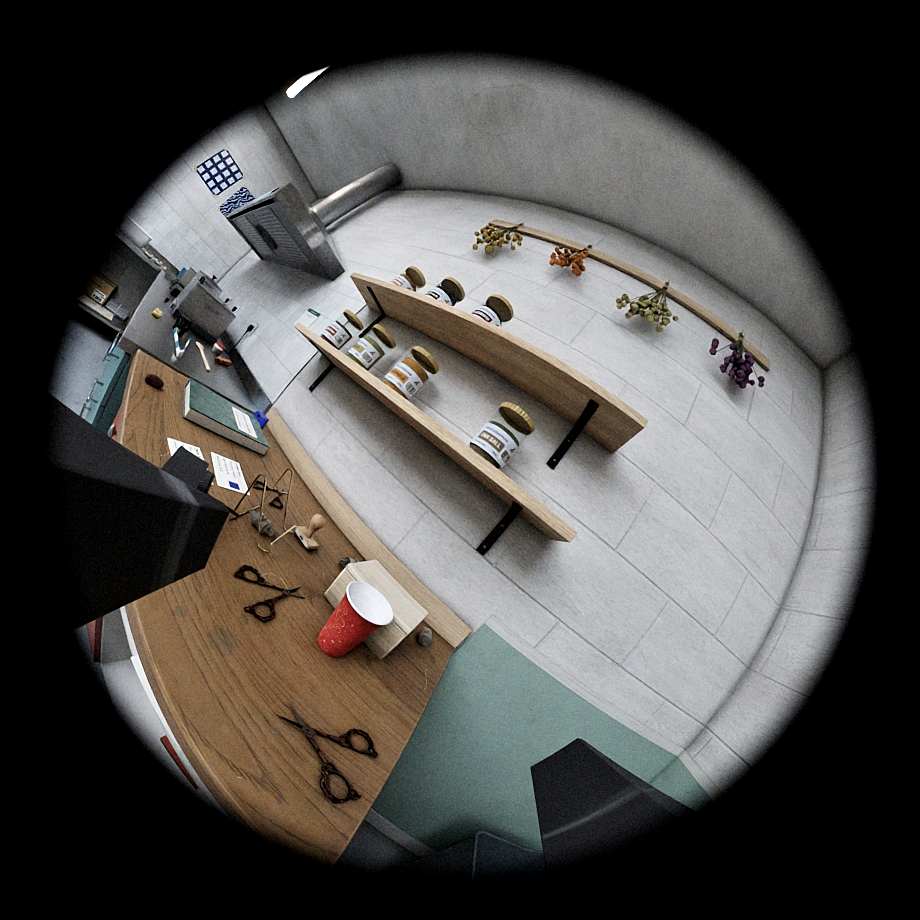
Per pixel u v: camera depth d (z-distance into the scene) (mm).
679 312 682
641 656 462
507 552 601
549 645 521
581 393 516
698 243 632
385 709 257
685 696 390
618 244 826
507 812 366
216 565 248
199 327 835
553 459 631
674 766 302
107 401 333
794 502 435
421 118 733
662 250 783
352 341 889
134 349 343
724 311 648
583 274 795
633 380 651
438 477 681
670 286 720
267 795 76
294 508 563
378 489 704
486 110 584
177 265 1280
